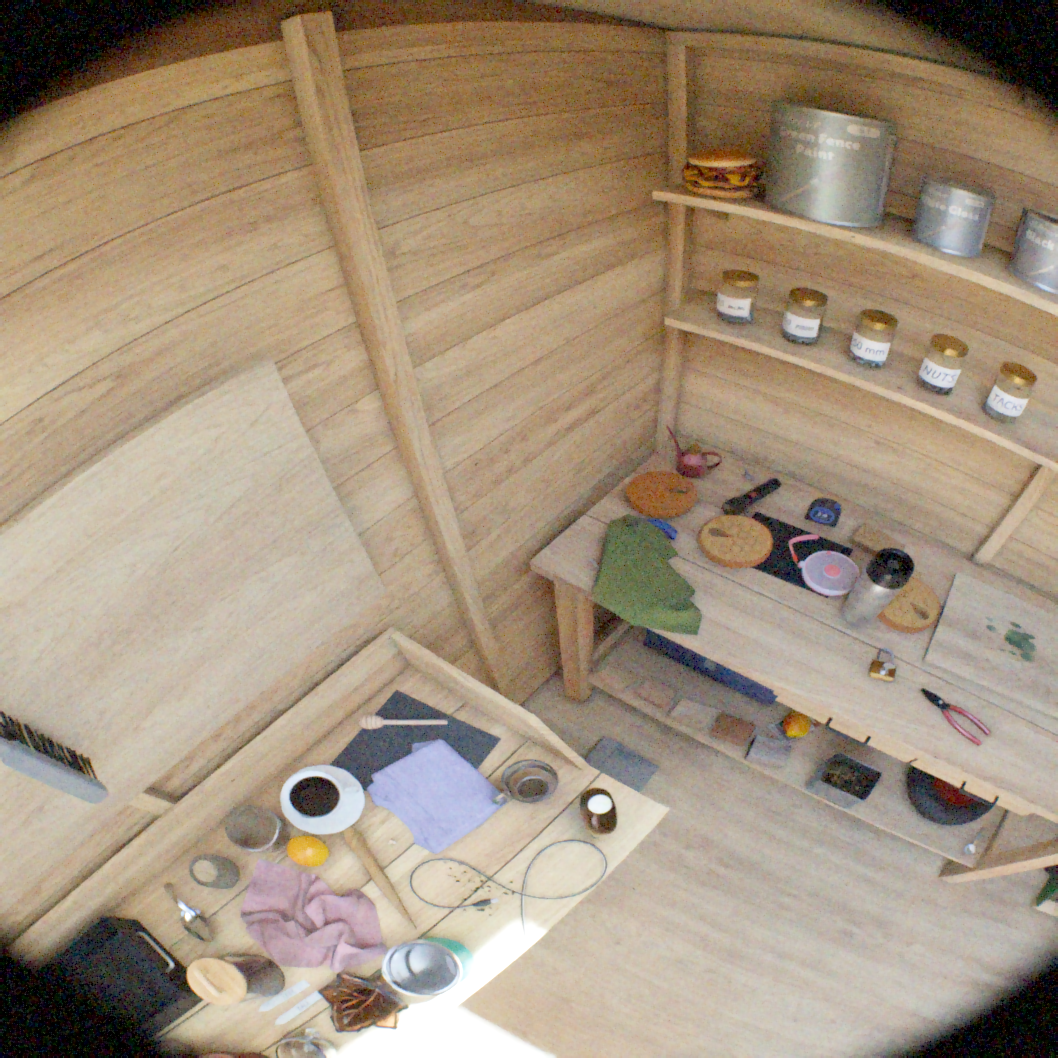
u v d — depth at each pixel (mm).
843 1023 1062
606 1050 1106
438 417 913
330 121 452
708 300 1114
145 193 399
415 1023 659
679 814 1654
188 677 709
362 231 577
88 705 589
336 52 391
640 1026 1161
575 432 1253
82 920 700
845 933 1296
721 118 829
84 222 372
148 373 522
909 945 1218
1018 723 918
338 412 757
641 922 1416
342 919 791
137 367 508
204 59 331
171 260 467
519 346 960
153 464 532
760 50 642
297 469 689
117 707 629
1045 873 1267
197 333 540
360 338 713
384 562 1006
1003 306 794
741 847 1556
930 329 929
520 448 1132
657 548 1265
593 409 1257
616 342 1177
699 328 1040
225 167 439
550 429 1174
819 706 1019
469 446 1012
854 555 1238
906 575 964
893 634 1095
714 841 1580
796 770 1522
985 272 607
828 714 1020
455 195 673
